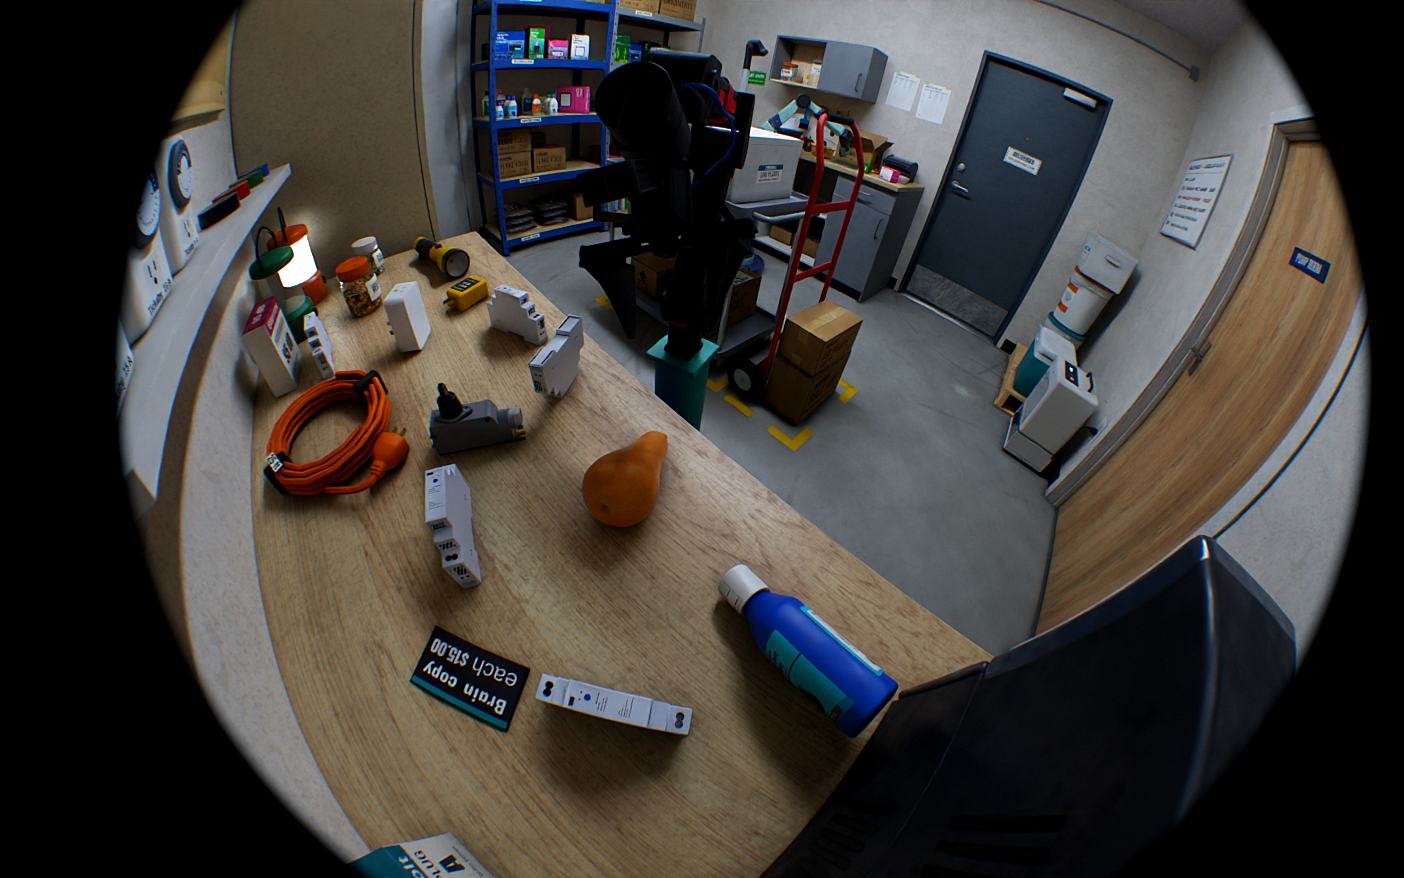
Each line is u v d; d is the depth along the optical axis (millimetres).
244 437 246
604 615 269
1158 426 1035
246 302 329
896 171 2303
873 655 274
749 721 226
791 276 1428
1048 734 86
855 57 2272
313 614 181
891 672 263
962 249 2729
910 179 2568
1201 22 613
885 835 105
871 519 1416
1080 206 1968
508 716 190
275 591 173
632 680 236
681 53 294
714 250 304
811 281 2987
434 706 177
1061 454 1740
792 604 247
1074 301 1985
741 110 510
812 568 332
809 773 198
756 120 3319
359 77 403
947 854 68
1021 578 1265
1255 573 284
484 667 211
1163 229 1452
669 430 431
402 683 179
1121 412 1265
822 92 2805
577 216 2895
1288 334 414
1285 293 440
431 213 688
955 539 1387
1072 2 1315
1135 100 1389
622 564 305
